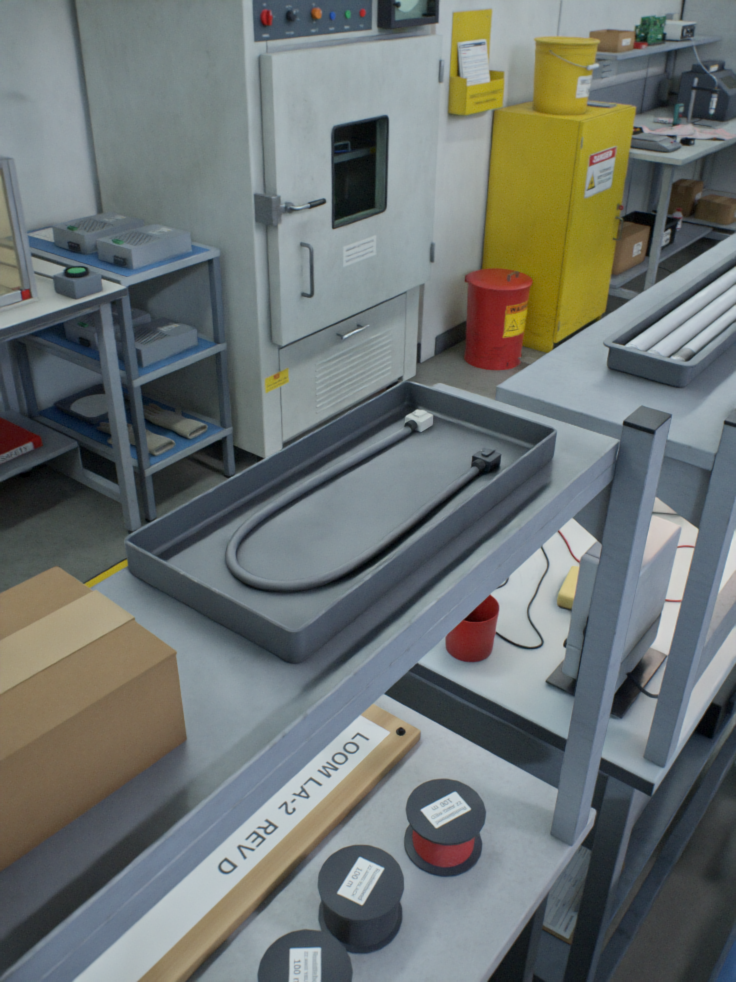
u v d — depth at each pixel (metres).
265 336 3.274
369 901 0.964
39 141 3.240
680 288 1.325
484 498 0.744
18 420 3.324
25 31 3.065
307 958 0.909
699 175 6.901
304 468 0.811
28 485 3.515
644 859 1.847
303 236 3.172
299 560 0.693
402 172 3.504
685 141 4.756
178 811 0.500
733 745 2.224
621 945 1.778
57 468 3.366
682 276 1.482
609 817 1.300
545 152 4.246
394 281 3.702
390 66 3.242
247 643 0.618
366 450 0.825
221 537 0.718
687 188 6.140
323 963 0.905
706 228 5.987
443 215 4.283
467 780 1.180
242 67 2.801
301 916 1.013
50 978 0.423
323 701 0.546
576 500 0.788
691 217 6.216
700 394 1.102
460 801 1.076
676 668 1.122
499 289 4.264
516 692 1.318
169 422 3.432
